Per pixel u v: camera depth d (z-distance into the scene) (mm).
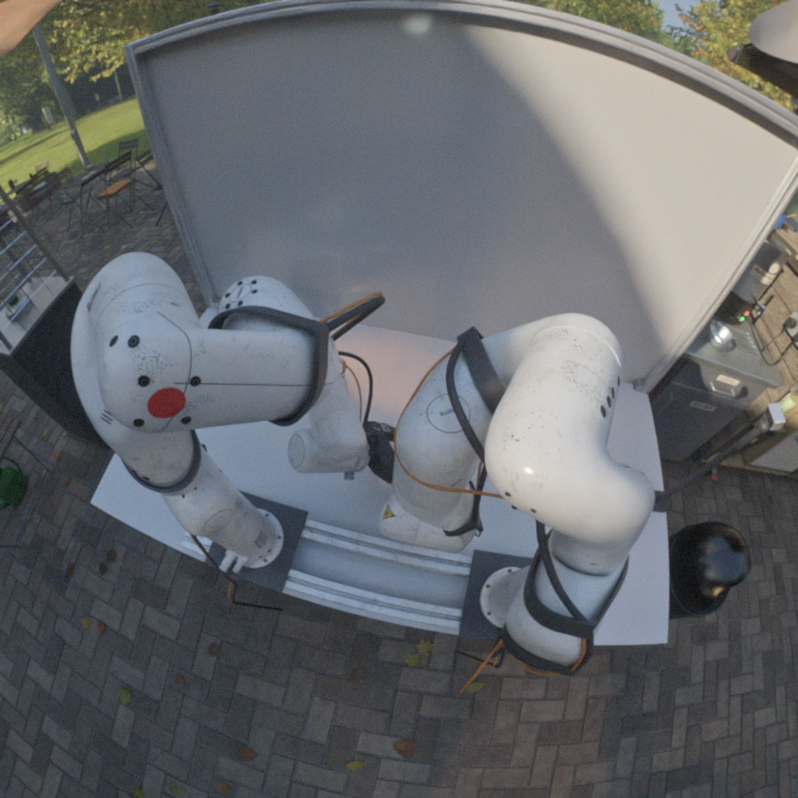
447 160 628
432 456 293
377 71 496
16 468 1498
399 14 394
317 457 536
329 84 529
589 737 920
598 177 559
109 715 878
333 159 673
